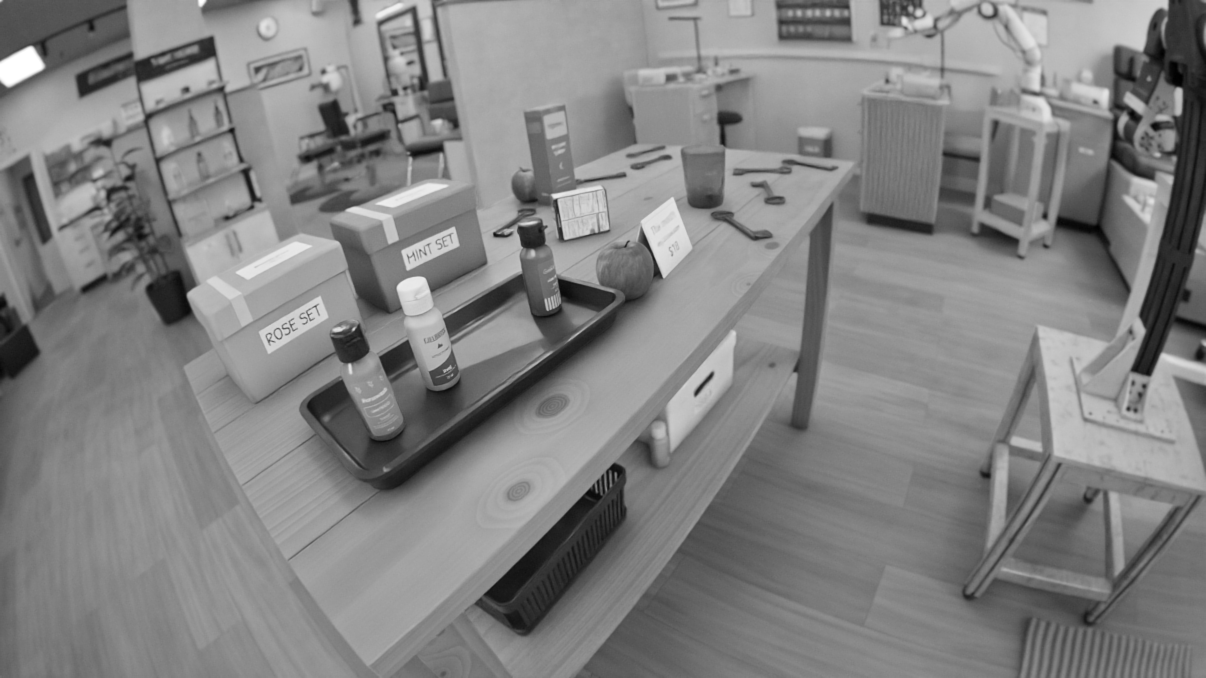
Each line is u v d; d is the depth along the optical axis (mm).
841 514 1105
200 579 1027
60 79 3401
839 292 2044
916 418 1331
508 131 3175
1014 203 2121
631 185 1040
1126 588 509
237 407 493
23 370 2428
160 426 1696
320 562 309
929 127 2189
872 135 2415
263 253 577
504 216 961
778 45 3466
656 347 514
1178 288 464
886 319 1815
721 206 865
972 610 769
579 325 563
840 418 1401
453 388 485
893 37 2176
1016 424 960
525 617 704
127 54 4129
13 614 642
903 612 828
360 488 378
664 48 4064
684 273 653
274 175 3421
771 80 3646
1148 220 1444
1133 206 1606
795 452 1319
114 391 1996
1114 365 595
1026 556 825
